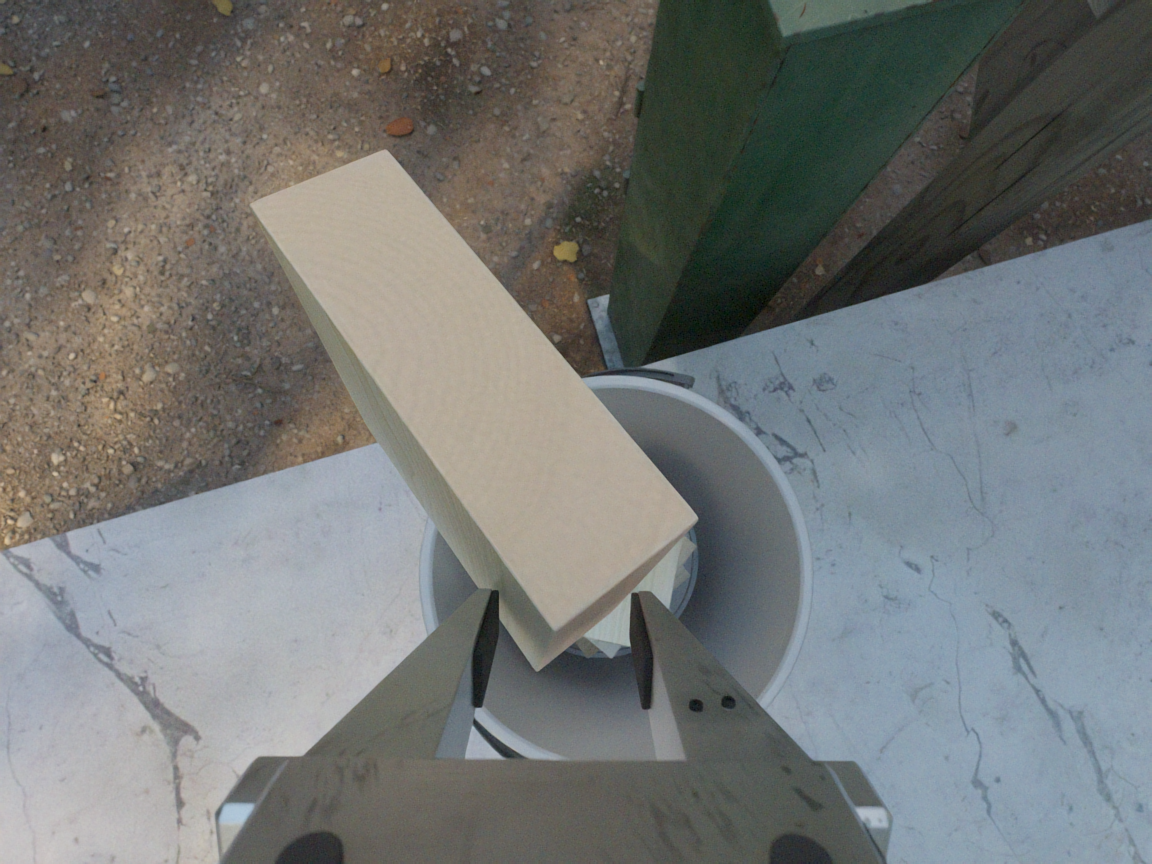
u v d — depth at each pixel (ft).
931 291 2.350
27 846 1.944
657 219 2.832
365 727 0.333
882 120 1.905
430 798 0.211
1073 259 2.391
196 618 2.072
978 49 1.681
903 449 2.246
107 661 2.041
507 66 5.355
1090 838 2.049
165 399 4.792
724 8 1.653
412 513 2.151
